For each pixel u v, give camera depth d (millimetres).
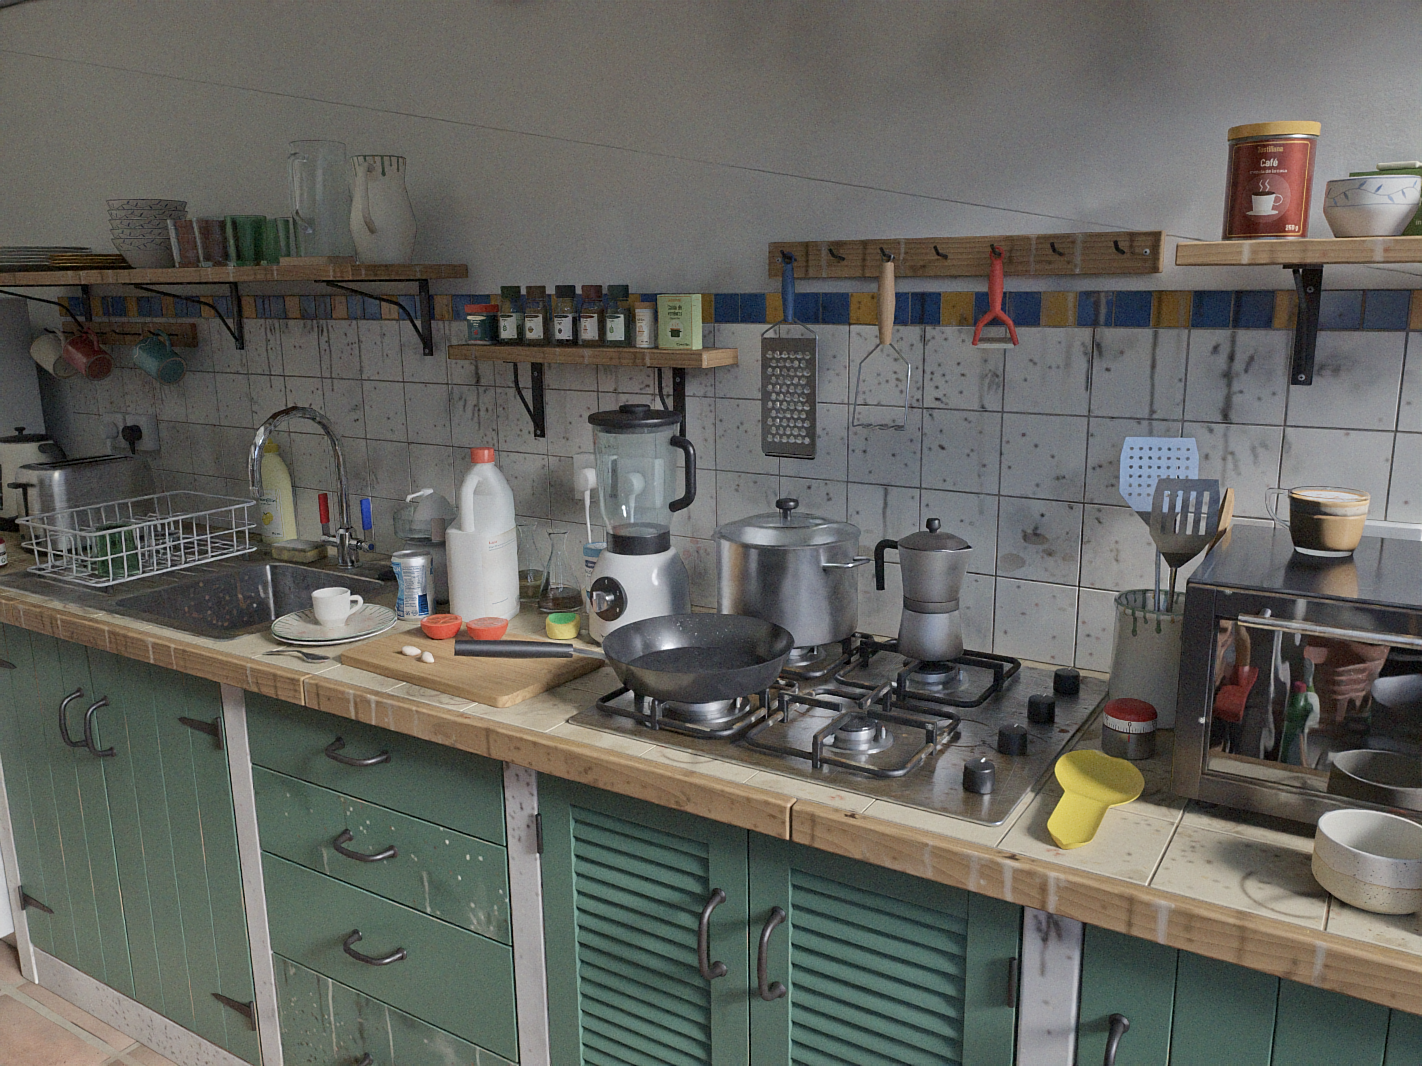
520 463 2203
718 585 1713
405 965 1757
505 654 1466
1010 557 1716
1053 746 1401
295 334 2478
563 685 1658
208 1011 2100
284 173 2412
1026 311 1632
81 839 2232
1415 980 961
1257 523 1524
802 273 1797
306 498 2565
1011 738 1370
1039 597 1703
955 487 1741
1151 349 1553
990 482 1710
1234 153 1360
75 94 2748
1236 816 1229
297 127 2364
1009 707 1529
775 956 1367
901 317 1734
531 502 2207
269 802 1867
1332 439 1457
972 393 1698
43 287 2983
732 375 1912
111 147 2713
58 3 2715
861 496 1828
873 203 1733
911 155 1687
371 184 2052
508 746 1492
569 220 2041
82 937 2309
